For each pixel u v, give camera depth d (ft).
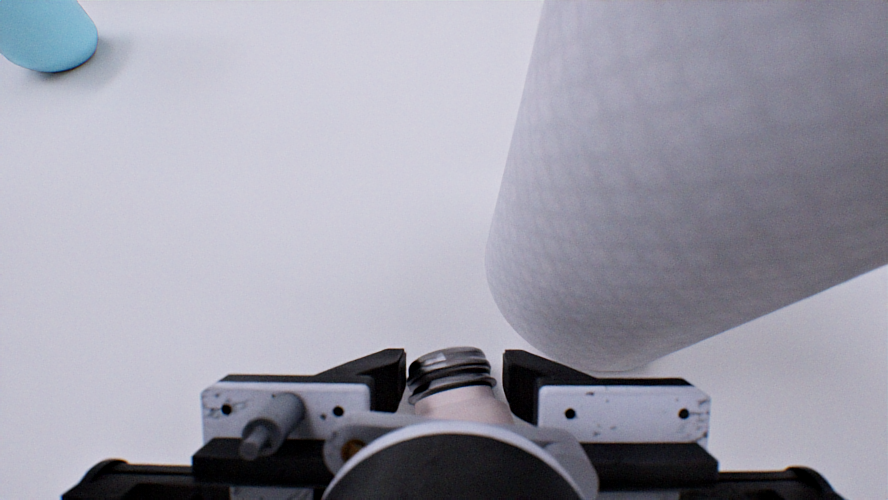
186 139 0.839
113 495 0.256
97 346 0.610
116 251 0.696
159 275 0.676
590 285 0.393
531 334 0.601
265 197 0.768
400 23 1.084
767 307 0.334
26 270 0.671
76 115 0.866
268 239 0.720
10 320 0.625
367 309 0.658
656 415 0.297
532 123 0.356
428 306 0.665
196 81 0.935
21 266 0.675
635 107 0.233
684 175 0.237
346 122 0.880
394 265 0.702
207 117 0.874
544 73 0.313
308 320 0.645
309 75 0.958
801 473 0.281
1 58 0.961
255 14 1.085
